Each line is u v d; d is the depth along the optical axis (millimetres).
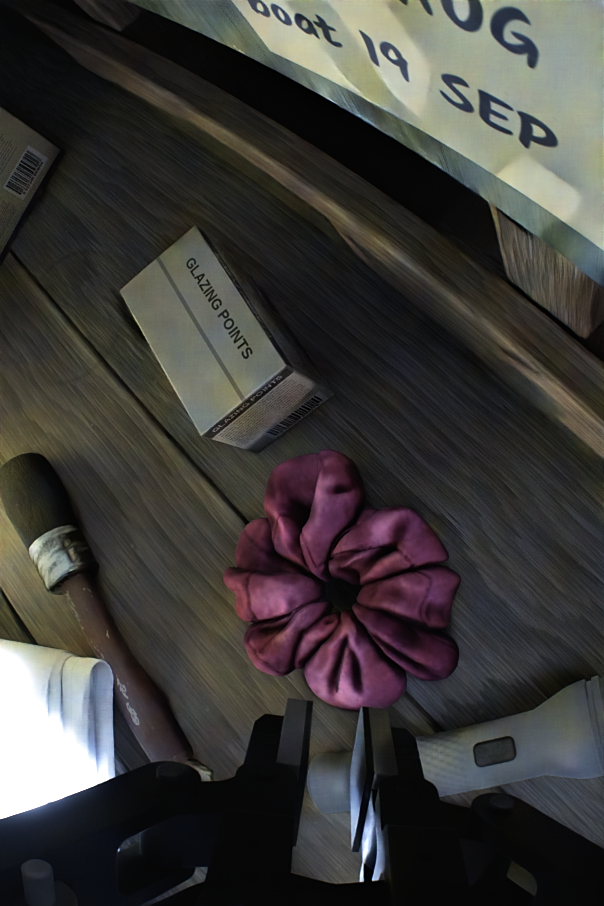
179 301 308
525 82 77
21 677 332
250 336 292
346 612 300
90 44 330
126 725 358
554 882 94
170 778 117
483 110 95
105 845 98
